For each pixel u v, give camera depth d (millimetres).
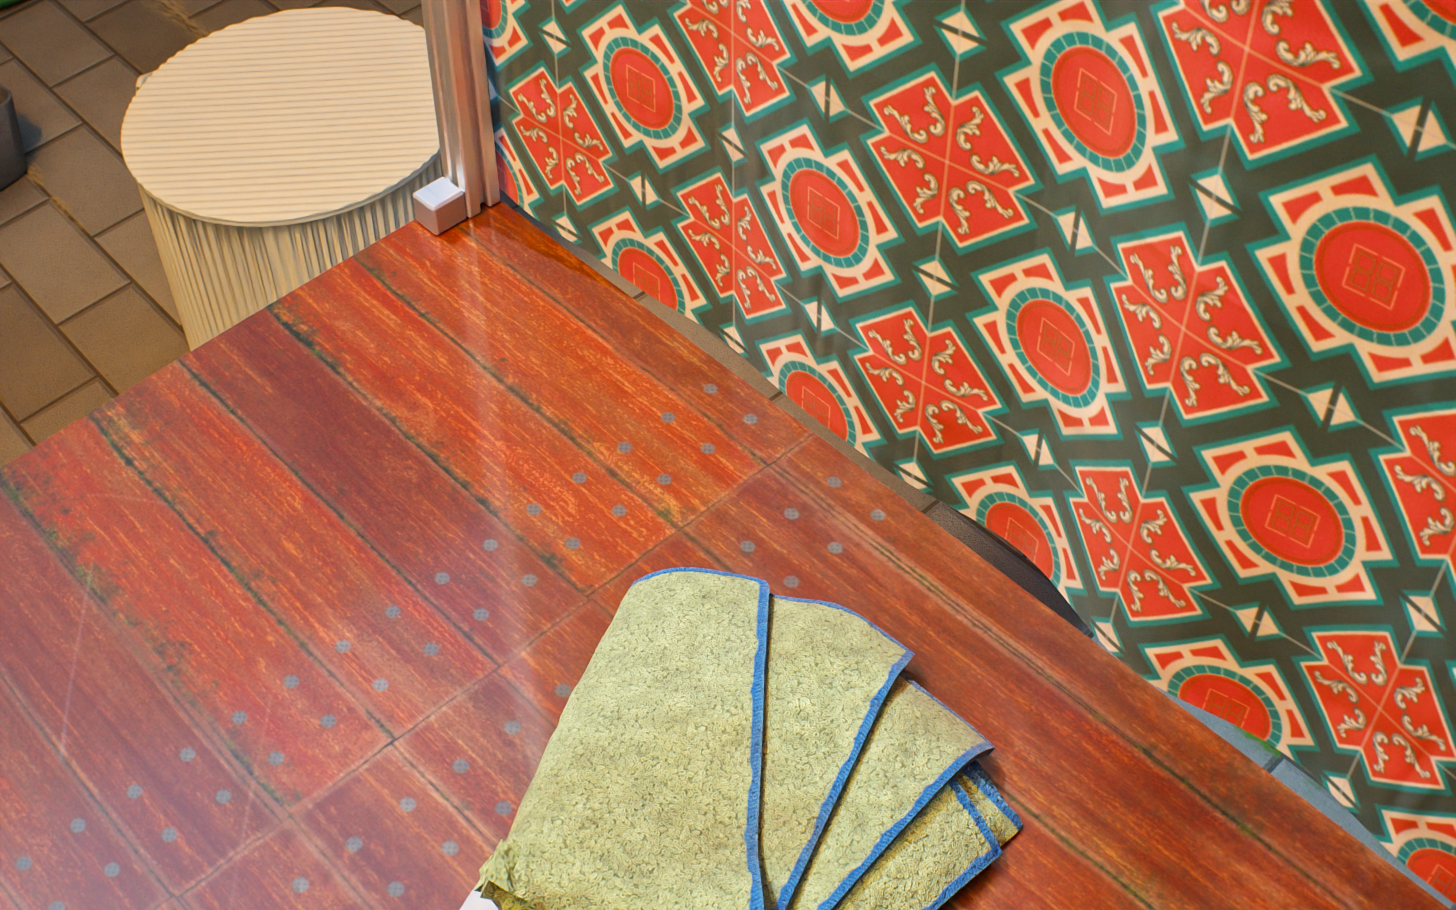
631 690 656
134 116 1548
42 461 775
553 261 864
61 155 2049
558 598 728
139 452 779
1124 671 705
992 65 604
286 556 741
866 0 624
